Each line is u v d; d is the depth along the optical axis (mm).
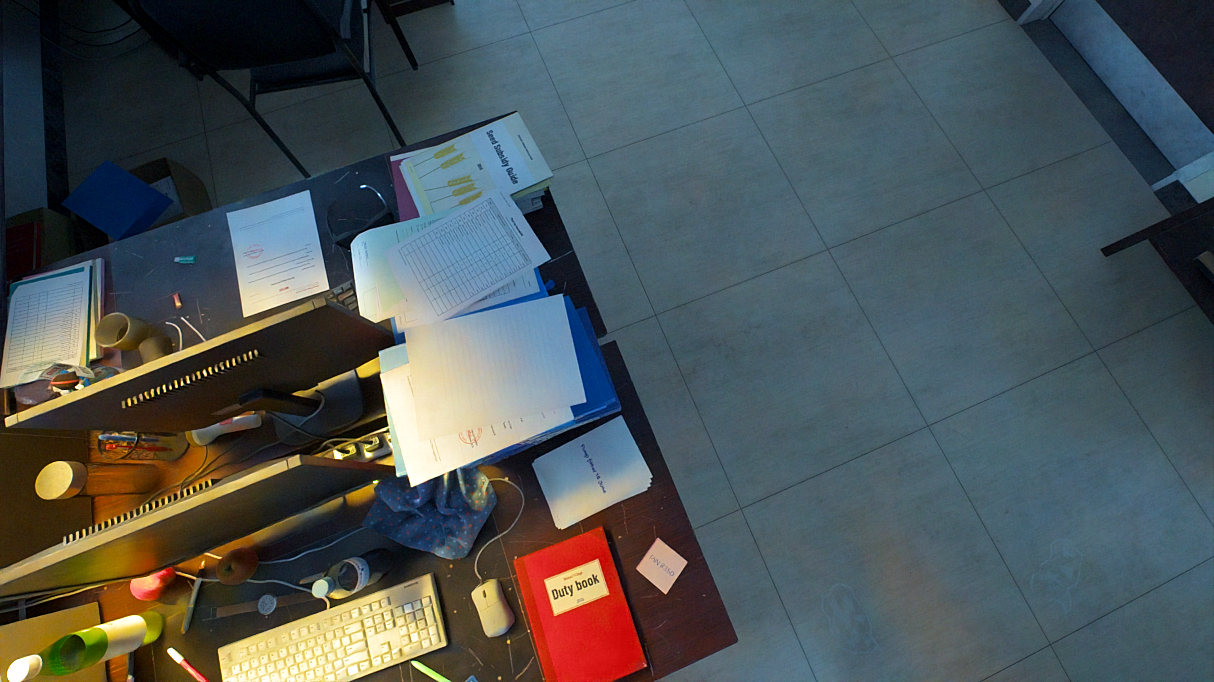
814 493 1735
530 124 2187
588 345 945
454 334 871
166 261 1175
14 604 945
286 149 1915
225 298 1148
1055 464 1765
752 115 2204
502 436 822
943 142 2167
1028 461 1768
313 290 1151
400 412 833
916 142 2166
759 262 1994
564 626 934
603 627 934
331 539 996
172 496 685
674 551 984
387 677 925
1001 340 1901
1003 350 1889
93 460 1039
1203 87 1938
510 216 1021
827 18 2373
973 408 1824
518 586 972
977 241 2025
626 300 1945
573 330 916
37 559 632
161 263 1173
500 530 1002
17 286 1127
